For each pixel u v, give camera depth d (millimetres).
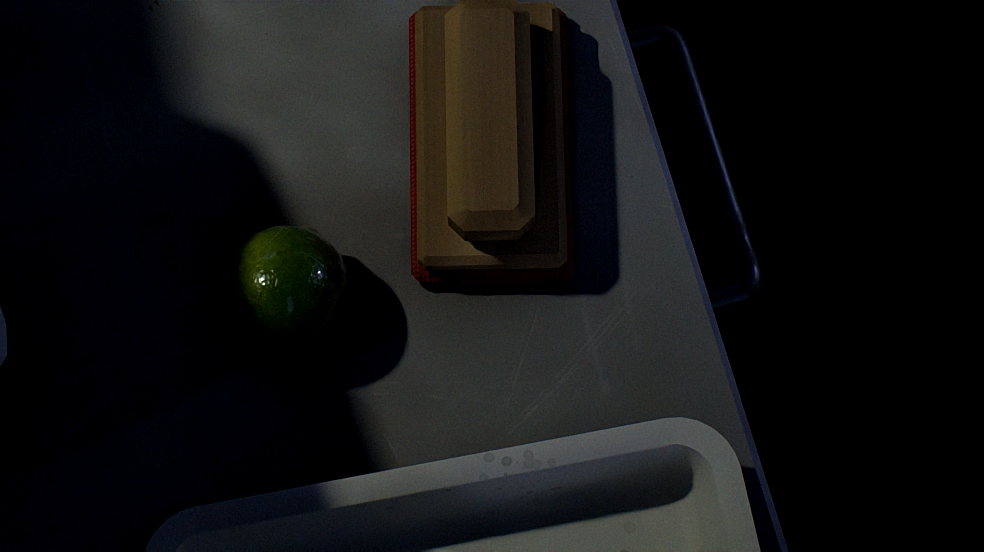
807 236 1624
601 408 754
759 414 1583
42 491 760
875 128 1647
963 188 1627
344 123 796
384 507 720
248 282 734
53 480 761
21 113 807
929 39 1667
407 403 760
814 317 1603
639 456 716
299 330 735
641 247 772
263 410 763
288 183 790
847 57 1667
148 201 792
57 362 775
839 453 1570
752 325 1605
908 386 1581
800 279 1614
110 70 810
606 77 794
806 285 1612
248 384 767
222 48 809
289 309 730
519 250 750
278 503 714
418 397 761
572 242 766
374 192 786
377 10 810
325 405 762
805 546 1550
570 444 713
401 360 765
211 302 778
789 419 1580
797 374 1591
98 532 754
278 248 737
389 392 762
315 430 760
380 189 787
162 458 761
